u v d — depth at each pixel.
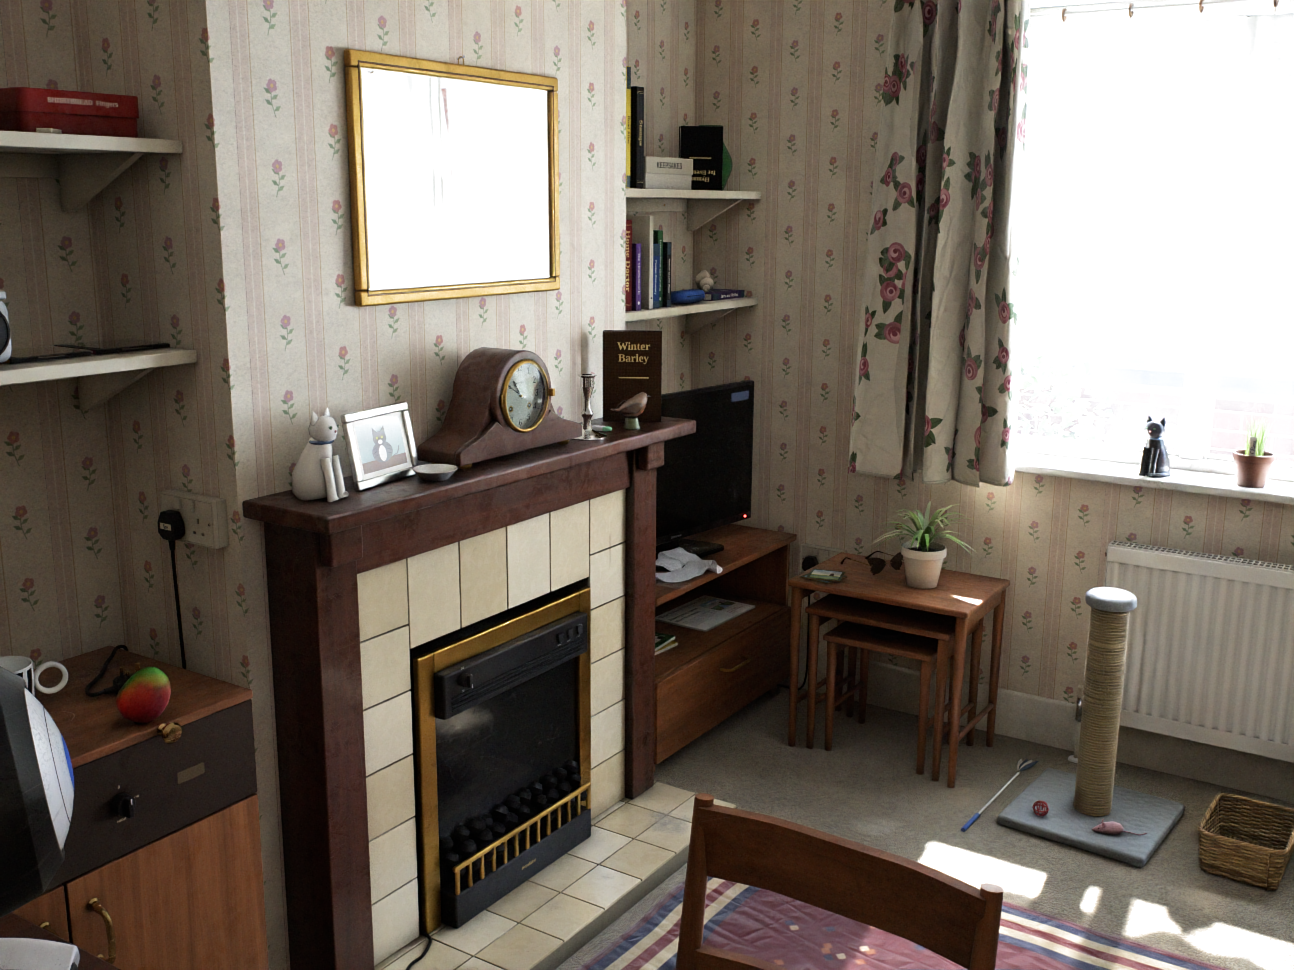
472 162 2.589
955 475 3.543
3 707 0.477
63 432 2.299
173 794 2.039
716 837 1.487
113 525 2.409
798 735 3.733
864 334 3.582
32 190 2.195
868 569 3.656
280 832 2.391
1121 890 2.900
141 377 2.298
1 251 2.162
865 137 3.660
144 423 2.317
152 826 2.013
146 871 2.014
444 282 2.562
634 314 3.371
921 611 3.522
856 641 3.503
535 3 2.711
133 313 2.278
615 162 3.028
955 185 3.362
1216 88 3.194
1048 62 3.390
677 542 3.721
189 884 2.089
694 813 1.498
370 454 2.326
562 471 2.800
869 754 3.608
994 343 3.429
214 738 2.095
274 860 2.387
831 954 2.634
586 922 2.666
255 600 2.272
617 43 2.975
